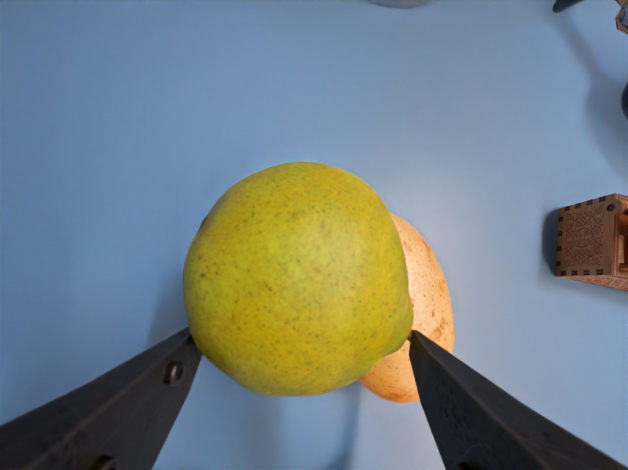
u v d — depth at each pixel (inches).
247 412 7.24
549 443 2.12
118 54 8.44
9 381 7.00
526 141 8.88
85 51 8.39
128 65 8.41
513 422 2.31
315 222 2.48
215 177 8.08
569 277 8.08
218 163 8.15
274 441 7.18
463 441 2.75
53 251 7.51
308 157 8.35
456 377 2.87
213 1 8.90
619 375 7.99
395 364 5.43
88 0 8.63
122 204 7.80
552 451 2.05
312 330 2.34
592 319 8.17
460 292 8.04
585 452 2.05
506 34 9.42
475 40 9.30
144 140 8.11
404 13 9.28
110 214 7.74
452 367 3.05
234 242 2.52
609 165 8.94
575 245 7.86
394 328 2.88
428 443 7.40
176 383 3.05
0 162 7.76
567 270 7.95
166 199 7.90
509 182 8.64
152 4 8.75
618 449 7.69
